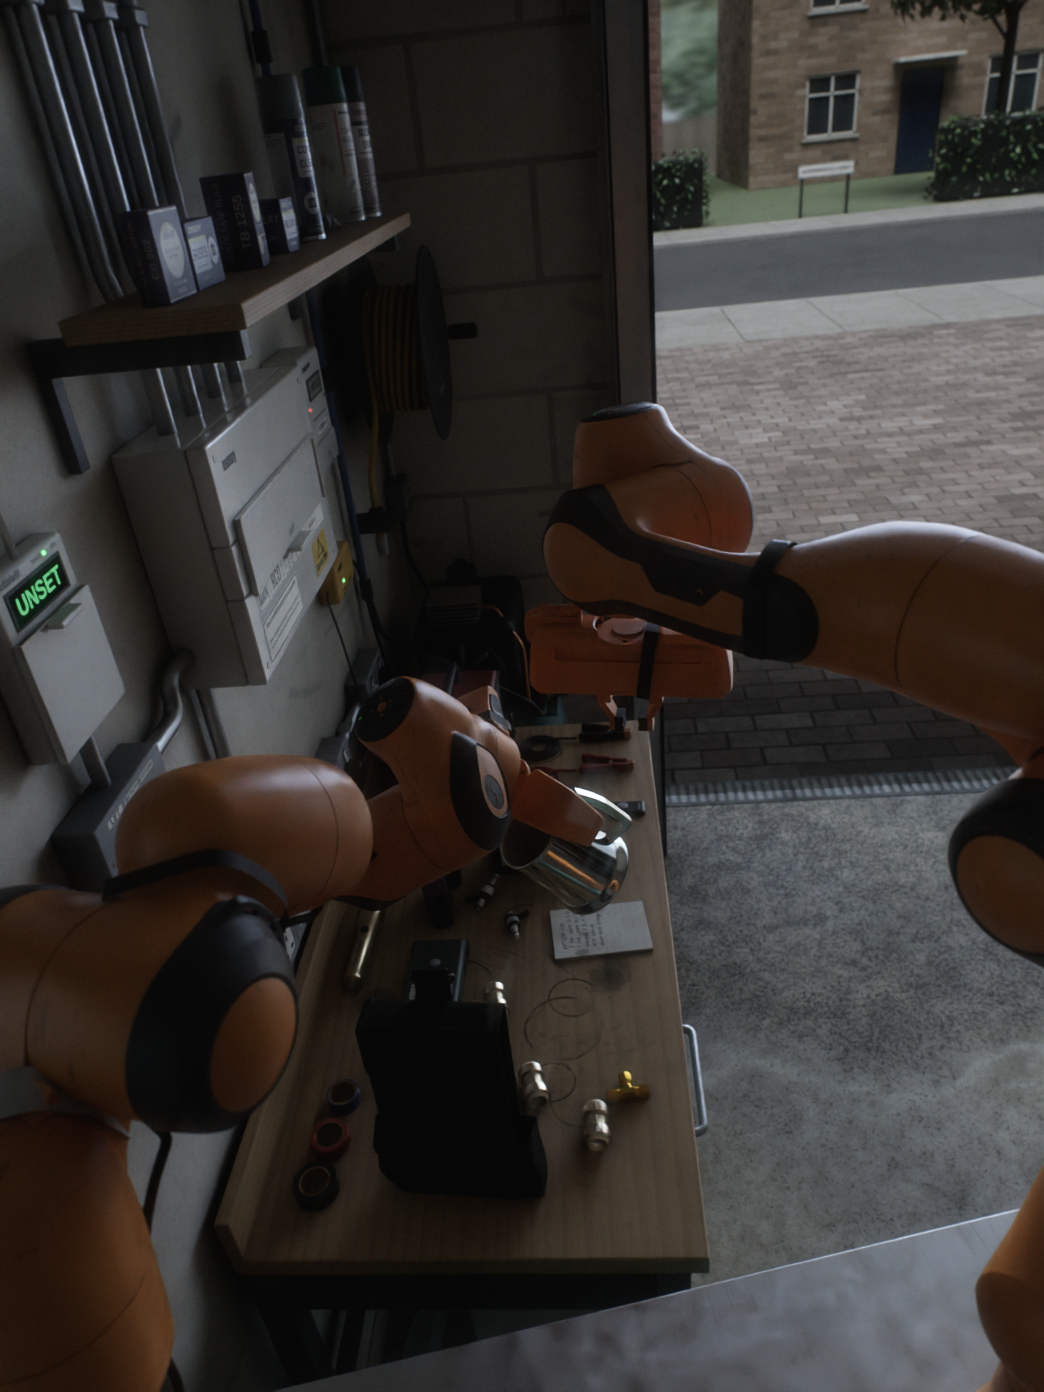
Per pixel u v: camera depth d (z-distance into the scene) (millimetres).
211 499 980
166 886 543
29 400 833
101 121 936
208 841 549
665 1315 972
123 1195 506
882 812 2933
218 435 993
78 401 912
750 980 2423
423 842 851
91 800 868
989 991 2324
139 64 1042
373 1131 1231
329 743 1603
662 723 2621
